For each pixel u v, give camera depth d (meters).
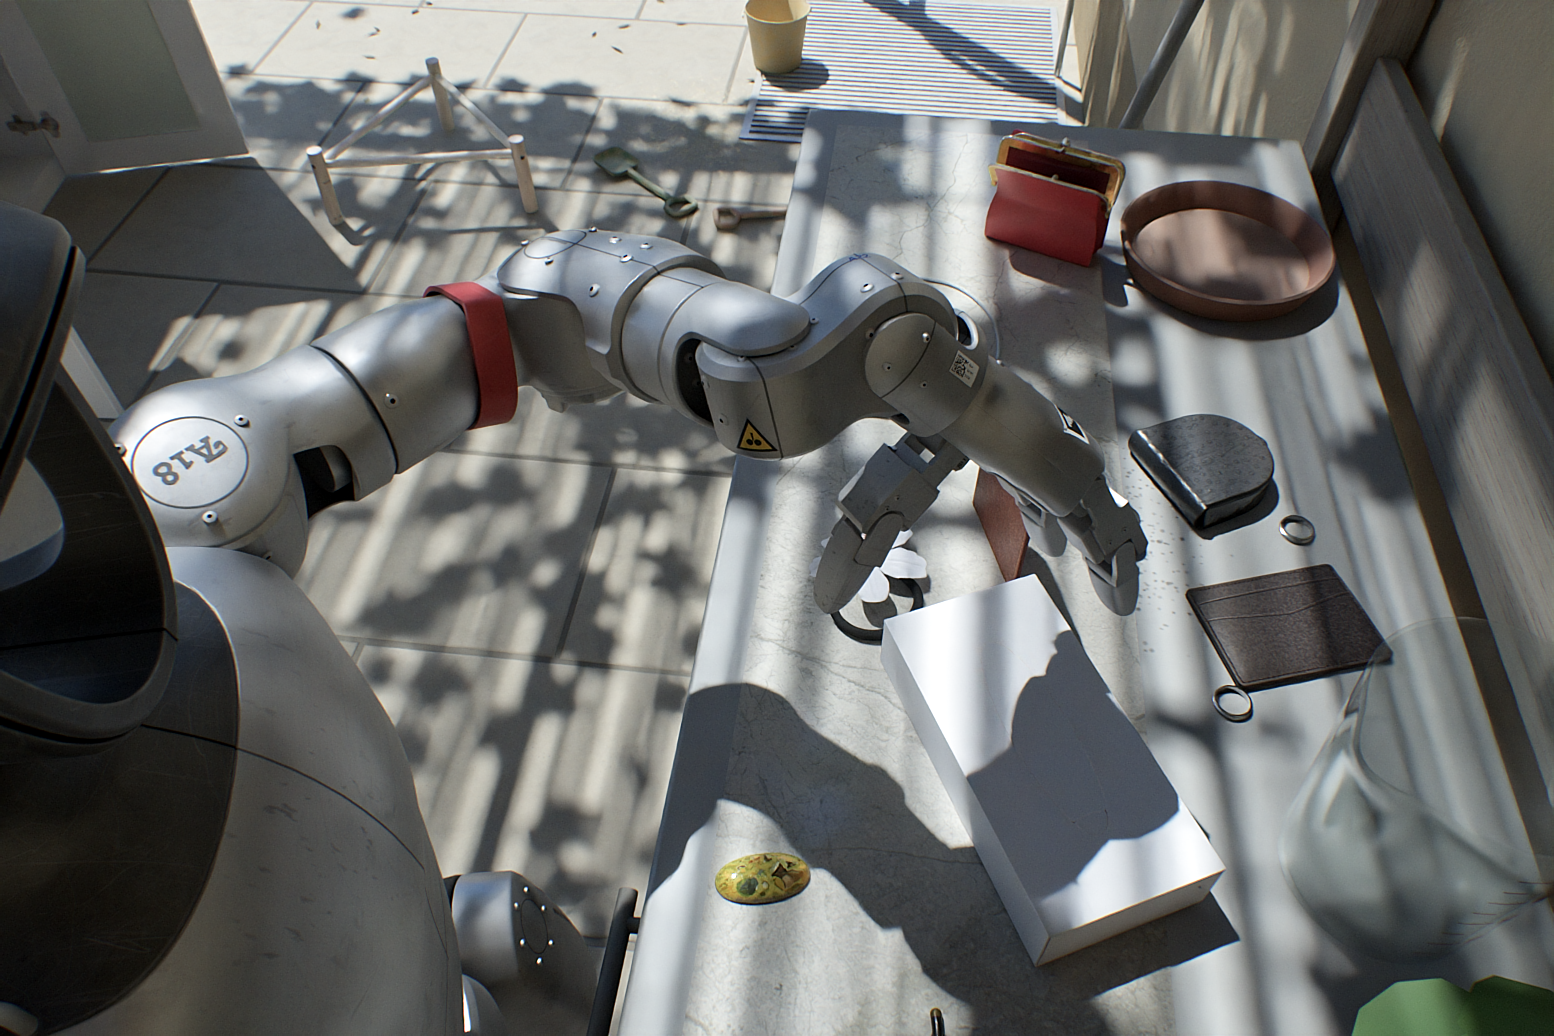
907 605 0.706
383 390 0.464
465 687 1.674
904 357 0.432
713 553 1.841
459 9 3.094
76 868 0.304
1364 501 0.766
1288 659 0.675
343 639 1.731
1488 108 0.822
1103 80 2.494
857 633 0.685
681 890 0.588
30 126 2.437
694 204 2.462
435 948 0.469
